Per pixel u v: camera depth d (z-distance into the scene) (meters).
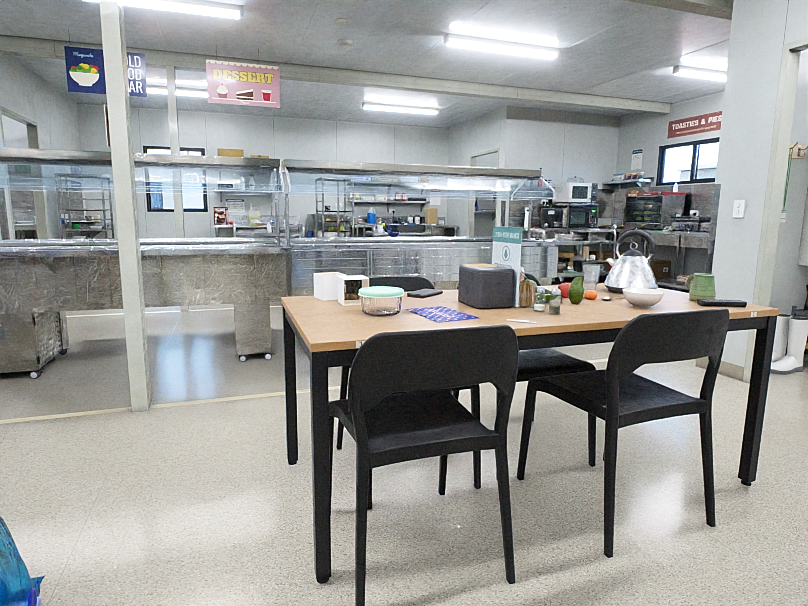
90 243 3.763
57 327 3.805
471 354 1.307
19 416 2.662
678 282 6.690
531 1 3.825
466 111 7.910
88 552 1.603
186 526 1.743
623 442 2.424
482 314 1.764
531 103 7.304
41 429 2.506
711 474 1.750
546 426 2.601
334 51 5.049
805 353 3.768
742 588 1.471
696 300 2.087
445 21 4.239
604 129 8.084
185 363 3.634
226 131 8.213
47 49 4.759
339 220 6.526
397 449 1.362
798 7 2.910
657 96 6.794
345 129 8.824
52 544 1.639
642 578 1.510
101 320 5.050
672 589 1.466
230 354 3.877
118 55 2.447
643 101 7.031
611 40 4.651
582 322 1.646
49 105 6.322
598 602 1.415
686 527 1.761
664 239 6.510
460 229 9.152
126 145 2.518
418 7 3.956
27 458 2.210
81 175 6.214
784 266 3.676
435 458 2.250
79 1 3.881
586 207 8.200
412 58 5.255
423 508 1.865
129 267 2.607
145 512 1.821
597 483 2.049
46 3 3.920
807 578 1.512
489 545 1.658
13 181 7.388
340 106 7.628
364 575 1.335
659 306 1.953
